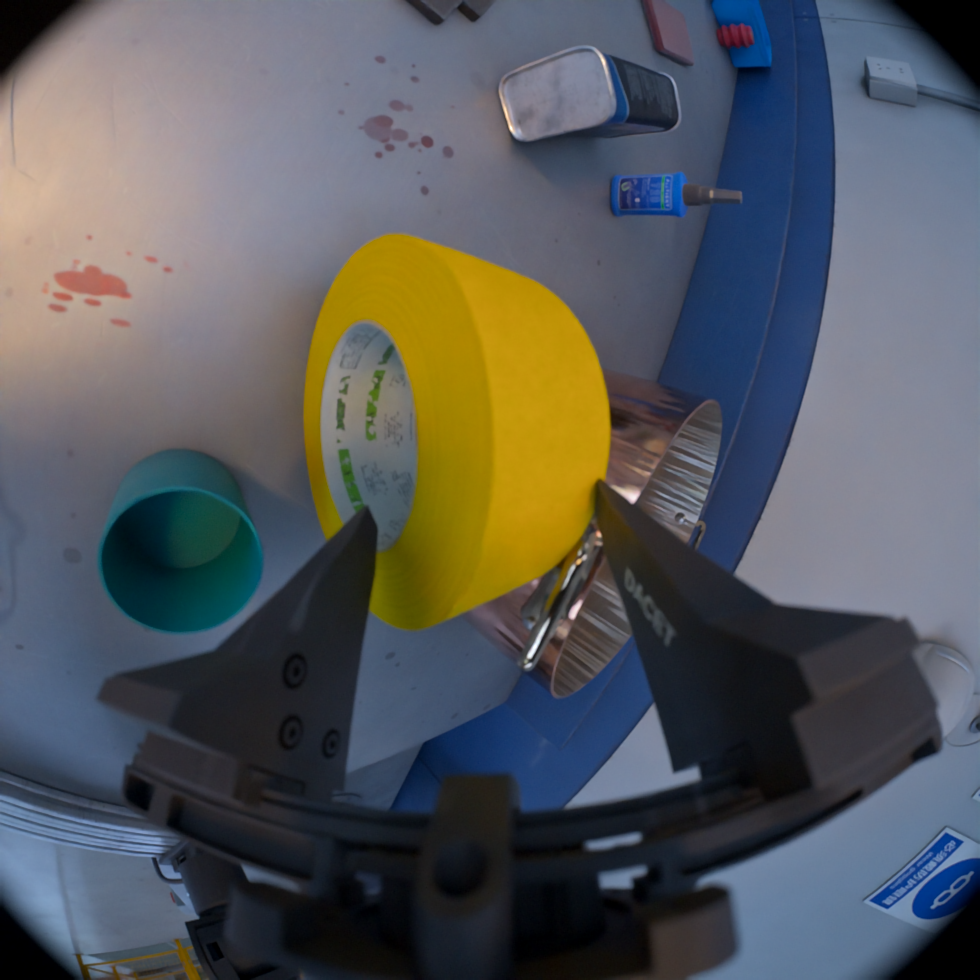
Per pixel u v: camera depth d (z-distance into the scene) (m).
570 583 0.113
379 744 0.328
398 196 0.141
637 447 0.160
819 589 0.298
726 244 0.364
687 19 0.177
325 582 0.080
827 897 0.152
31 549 0.080
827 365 0.306
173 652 0.146
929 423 0.216
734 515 0.379
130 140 0.054
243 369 0.132
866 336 0.268
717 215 0.370
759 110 0.293
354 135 0.112
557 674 0.264
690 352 0.402
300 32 0.066
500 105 0.143
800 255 0.318
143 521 0.119
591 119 0.126
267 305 0.128
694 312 0.398
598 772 0.435
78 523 0.097
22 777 0.066
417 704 0.344
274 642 0.061
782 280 0.340
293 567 0.188
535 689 0.495
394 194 0.140
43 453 0.078
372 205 0.136
